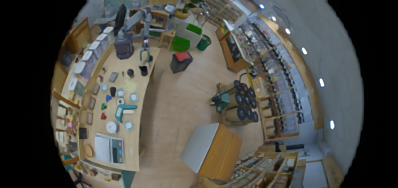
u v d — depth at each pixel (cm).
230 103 217.5
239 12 326.5
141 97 70.5
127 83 64.4
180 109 179.3
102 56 42.2
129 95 62.3
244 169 150.5
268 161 161.7
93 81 34.0
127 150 50.3
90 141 28.4
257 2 209.7
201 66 247.5
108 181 32.4
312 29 47.2
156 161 123.0
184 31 186.1
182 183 130.7
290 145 286.1
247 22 352.7
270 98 353.4
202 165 93.3
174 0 113.1
